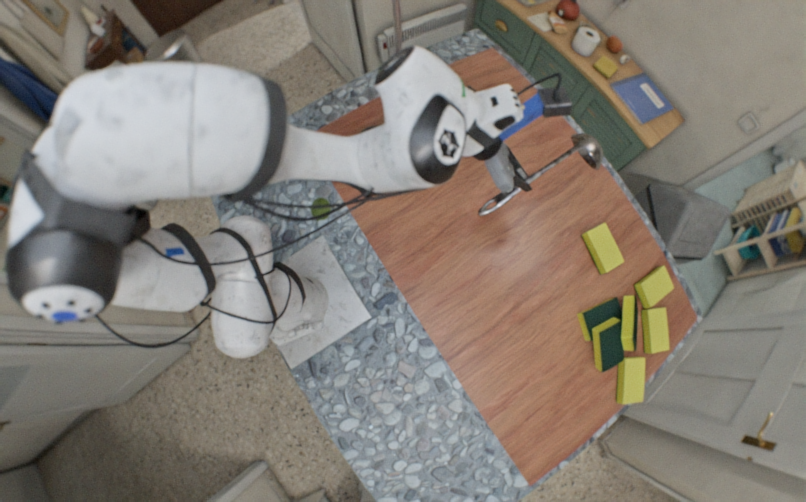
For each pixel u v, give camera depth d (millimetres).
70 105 103
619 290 816
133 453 1492
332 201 884
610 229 855
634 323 690
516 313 809
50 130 140
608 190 883
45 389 773
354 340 803
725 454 742
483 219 864
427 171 323
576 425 740
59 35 970
